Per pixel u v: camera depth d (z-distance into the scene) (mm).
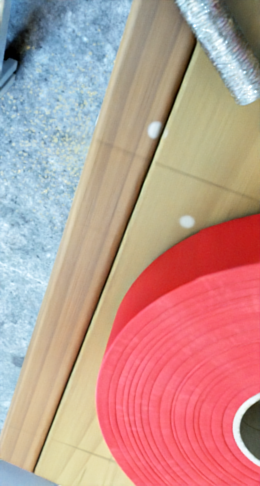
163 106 180
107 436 222
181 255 194
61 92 1166
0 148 1255
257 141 180
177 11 165
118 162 192
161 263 200
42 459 281
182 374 199
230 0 161
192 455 219
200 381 199
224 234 189
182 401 206
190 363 196
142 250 209
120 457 227
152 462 226
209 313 183
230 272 174
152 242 206
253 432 221
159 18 167
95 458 274
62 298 227
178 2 156
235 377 195
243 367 193
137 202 200
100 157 192
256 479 220
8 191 1308
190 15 156
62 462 280
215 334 187
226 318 183
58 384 253
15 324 1519
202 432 212
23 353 1569
